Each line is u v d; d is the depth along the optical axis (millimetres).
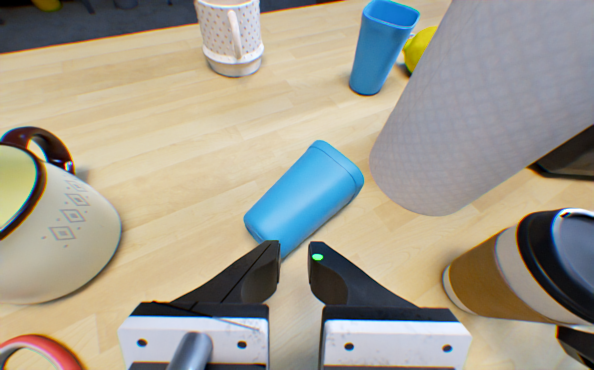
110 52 358
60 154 211
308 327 189
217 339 67
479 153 170
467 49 142
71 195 160
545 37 113
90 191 182
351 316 72
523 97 133
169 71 346
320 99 340
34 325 175
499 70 132
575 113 132
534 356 191
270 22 448
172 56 366
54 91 305
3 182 178
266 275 117
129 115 293
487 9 127
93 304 185
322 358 72
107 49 362
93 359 168
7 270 134
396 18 305
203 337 65
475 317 203
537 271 128
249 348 68
